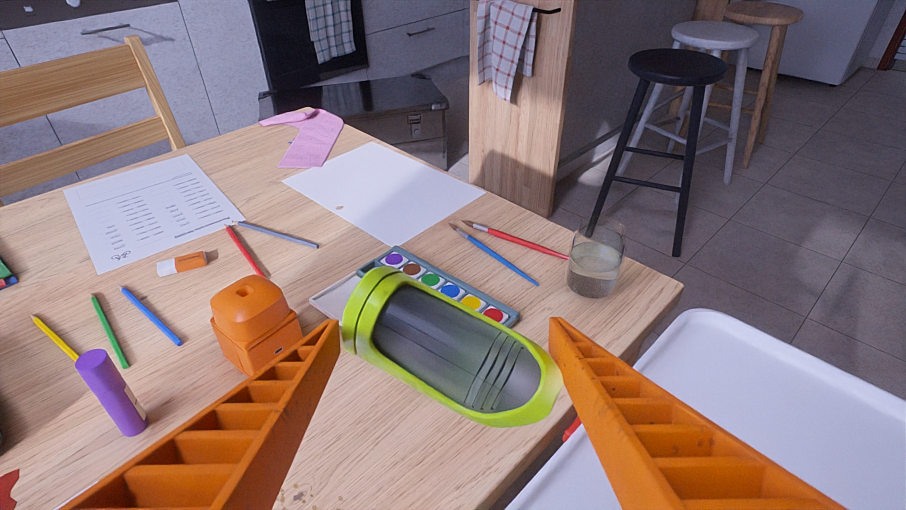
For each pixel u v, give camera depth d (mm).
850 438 483
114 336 609
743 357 561
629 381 129
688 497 96
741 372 545
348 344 178
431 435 502
